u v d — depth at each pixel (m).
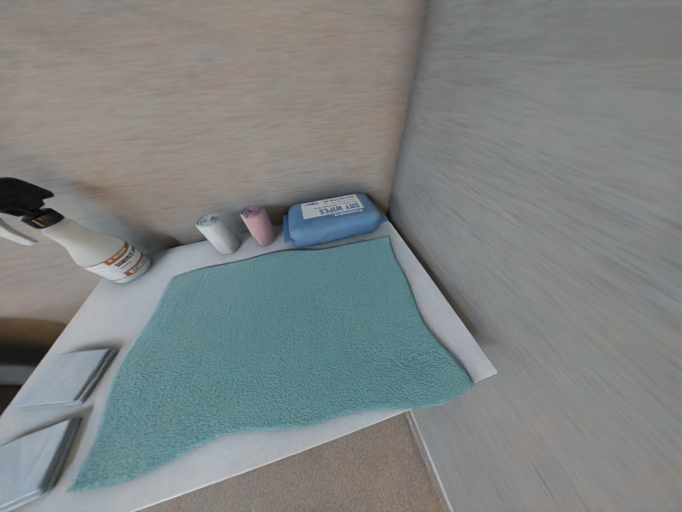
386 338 0.244
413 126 0.319
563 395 0.187
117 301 0.305
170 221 0.361
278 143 0.311
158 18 0.185
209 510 0.607
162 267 0.354
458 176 0.255
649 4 0.097
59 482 0.167
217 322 0.269
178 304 0.292
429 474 0.641
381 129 0.339
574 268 0.157
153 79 0.216
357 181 0.414
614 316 0.140
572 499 0.199
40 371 0.235
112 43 0.188
